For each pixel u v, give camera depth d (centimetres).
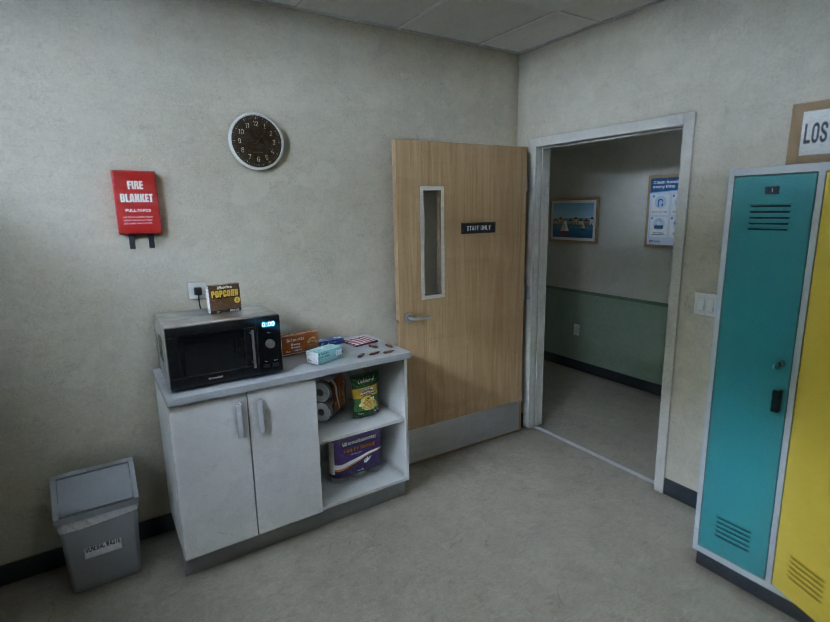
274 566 242.8
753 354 206.4
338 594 224.5
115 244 237.9
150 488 263.3
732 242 207.9
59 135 220.6
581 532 263.9
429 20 285.7
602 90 300.0
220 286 241.9
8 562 235.0
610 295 478.6
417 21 286.9
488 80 340.0
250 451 237.5
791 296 192.9
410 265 309.8
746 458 213.8
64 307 231.1
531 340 374.0
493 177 331.8
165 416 228.5
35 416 231.6
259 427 234.5
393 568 239.9
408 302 313.4
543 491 301.9
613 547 252.1
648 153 430.4
